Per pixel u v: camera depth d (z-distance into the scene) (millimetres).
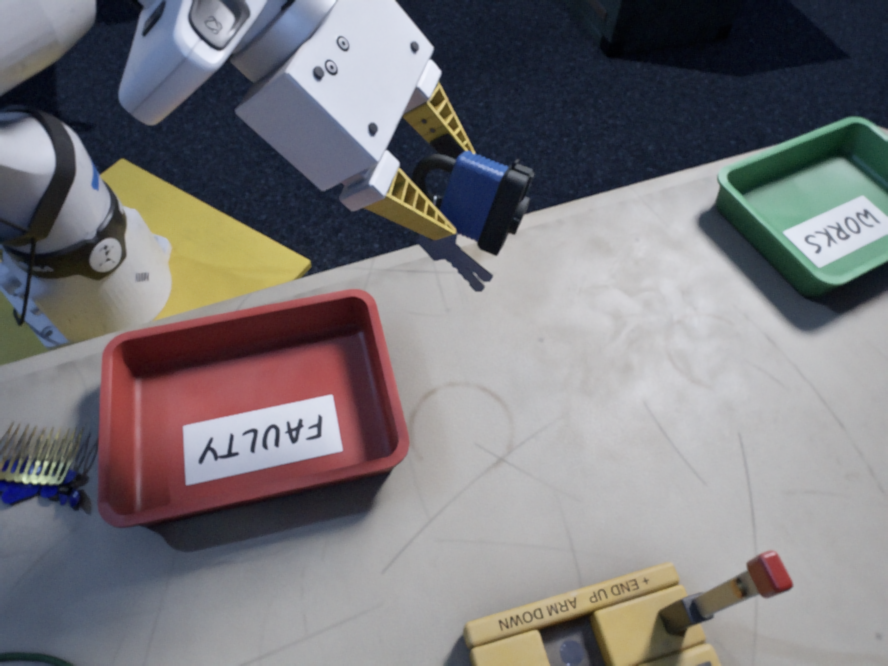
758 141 1806
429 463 487
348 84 313
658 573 418
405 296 572
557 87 1917
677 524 464
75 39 511
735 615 430
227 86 1893
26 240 564
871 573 446
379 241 1571
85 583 433
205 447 486
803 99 1920
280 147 331
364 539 455
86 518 458
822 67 2015
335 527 459
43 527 453
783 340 554
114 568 439
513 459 490
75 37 508
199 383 517
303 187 1667
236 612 426
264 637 418
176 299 736
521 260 597
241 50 309
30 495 463
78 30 505
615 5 1883
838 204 643
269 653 413
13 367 525
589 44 2045
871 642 420
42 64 496
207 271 759
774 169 650
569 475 484
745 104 1897
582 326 558
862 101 1925
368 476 471
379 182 334
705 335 555
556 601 408
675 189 652
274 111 309
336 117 304
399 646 417
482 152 1752
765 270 597
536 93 1899
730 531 462
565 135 1798
